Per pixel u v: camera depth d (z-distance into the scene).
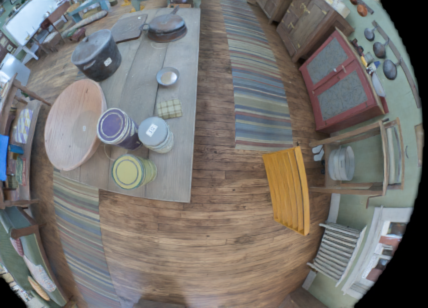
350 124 0.722
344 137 0.612
